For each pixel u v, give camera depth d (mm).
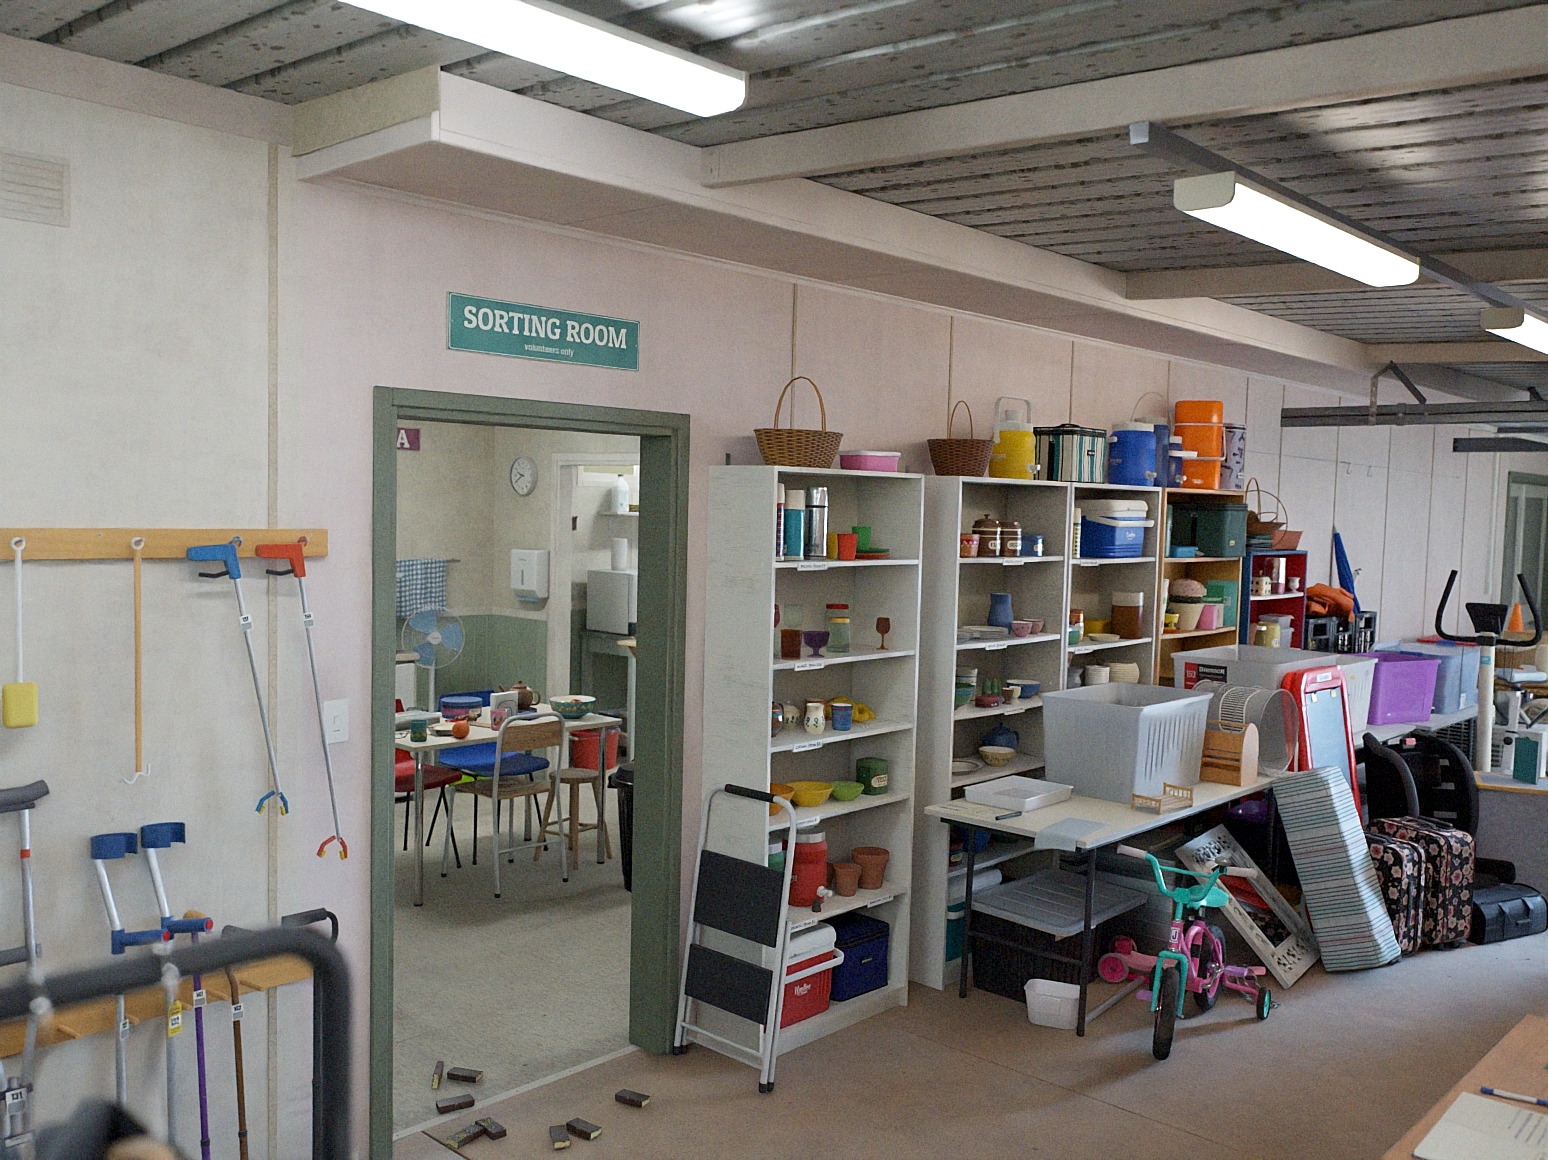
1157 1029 4598
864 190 3966
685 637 4401
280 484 3357
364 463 3524
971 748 5687
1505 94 2678
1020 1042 4643
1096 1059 4515
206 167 3171
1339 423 6990
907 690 4895
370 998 3632
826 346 4849
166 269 3118
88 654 3046
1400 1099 4264
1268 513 7822
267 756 3378
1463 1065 4543
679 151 3453
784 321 4677
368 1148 3665
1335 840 5390
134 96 3038
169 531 3141
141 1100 3200
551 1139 3846
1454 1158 2305
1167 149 2709
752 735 4348
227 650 3284
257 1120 3421
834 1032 4689
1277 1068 4479
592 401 4072
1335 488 8555
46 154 2913
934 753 5112
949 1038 4662
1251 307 5980
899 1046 4582
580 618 9646
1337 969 5401
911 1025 4770
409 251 3581
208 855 3282
